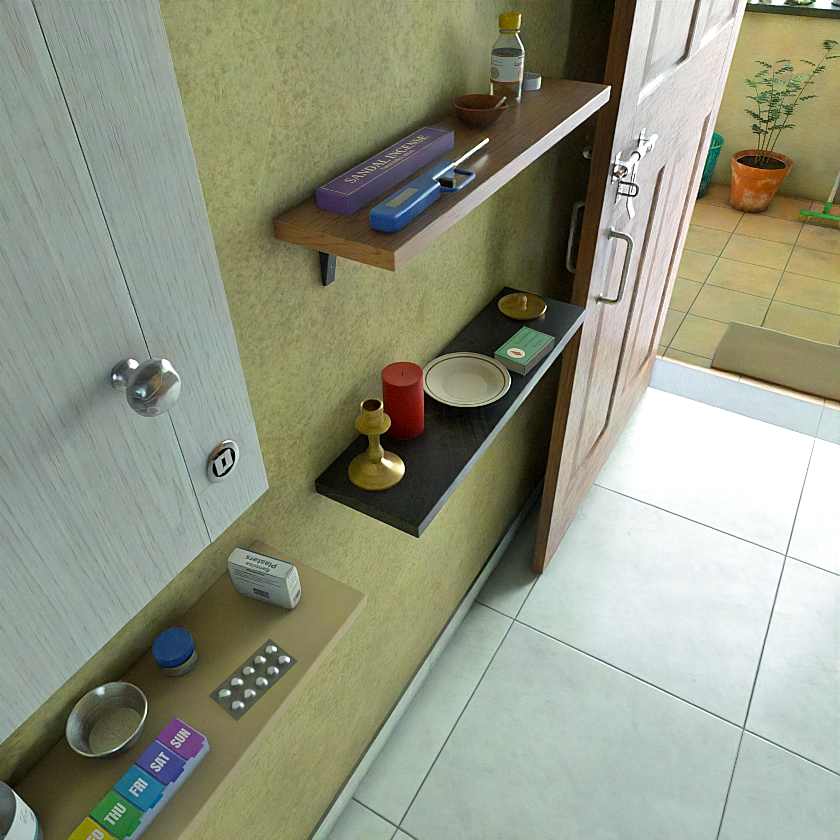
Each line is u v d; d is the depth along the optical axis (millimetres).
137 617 746
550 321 1279
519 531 2147
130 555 459
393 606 1423
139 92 355
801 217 3738
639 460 2379
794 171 3920
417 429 1034
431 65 891
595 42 1371
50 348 358
